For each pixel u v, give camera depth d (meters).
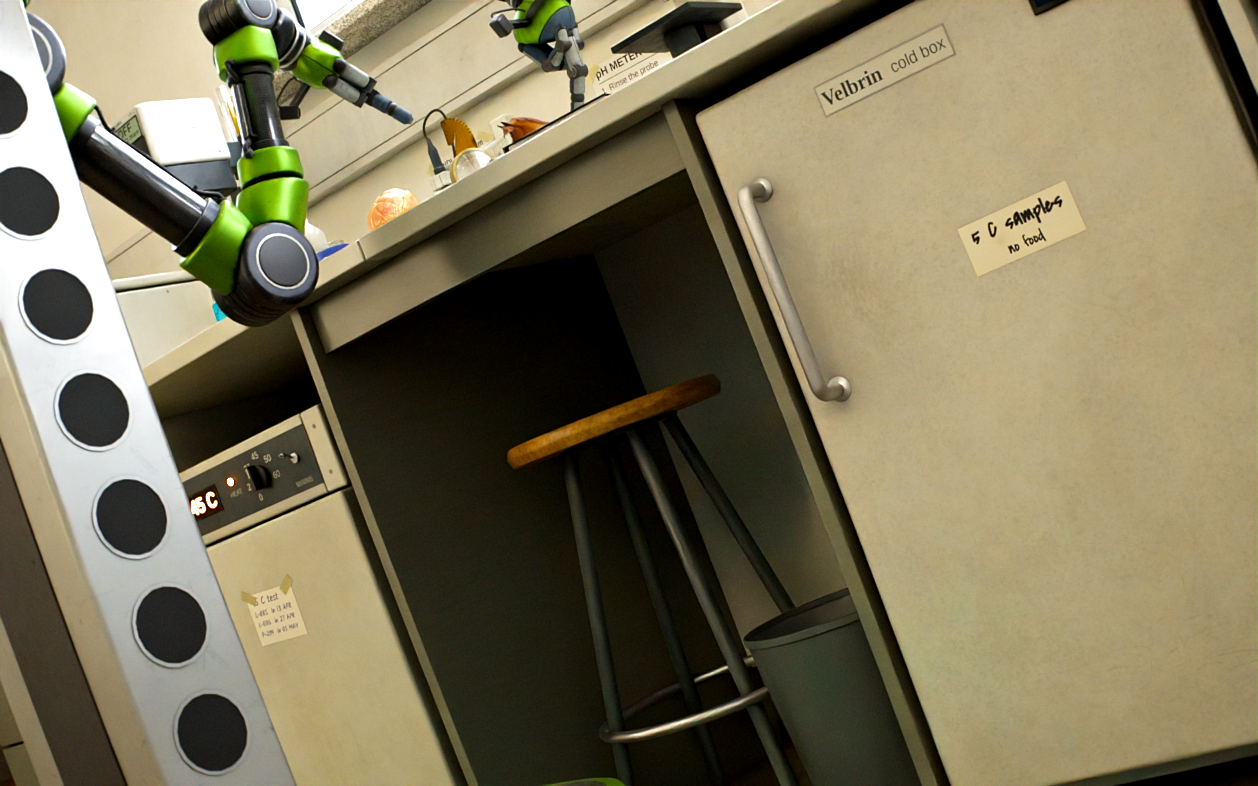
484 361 2.235
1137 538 1.407
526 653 2.106
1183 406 1.360
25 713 1.298
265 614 2.134
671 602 2.388
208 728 1.189
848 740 1.706
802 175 1.540
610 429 1.951
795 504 2.393
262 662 2.159
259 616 2.142
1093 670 1.454
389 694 2.019
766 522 2.429
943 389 1.495
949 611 1.533
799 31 1.513
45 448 1.163
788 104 1.533
